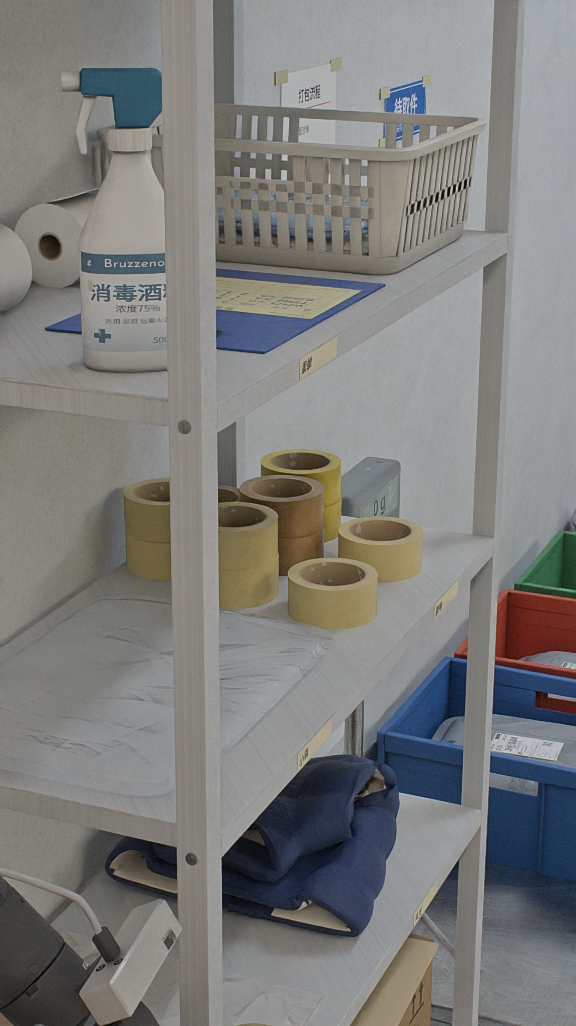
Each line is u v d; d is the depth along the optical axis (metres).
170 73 1.355
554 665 3.756
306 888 2.135
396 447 3.228
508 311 2.241
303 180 1.930
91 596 2.126
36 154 1.949
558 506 4.471
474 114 3.389
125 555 2.280
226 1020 1.990
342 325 1.725
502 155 2.164
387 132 2.180
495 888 3.092
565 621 3.883
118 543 2.257
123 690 1.834
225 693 1.829
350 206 1.921
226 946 2.138
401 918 2.197
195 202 1.380
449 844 2.367
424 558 2.251
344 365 2.923
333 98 2.716
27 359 1.597
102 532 2.213
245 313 1.759
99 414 1.511
